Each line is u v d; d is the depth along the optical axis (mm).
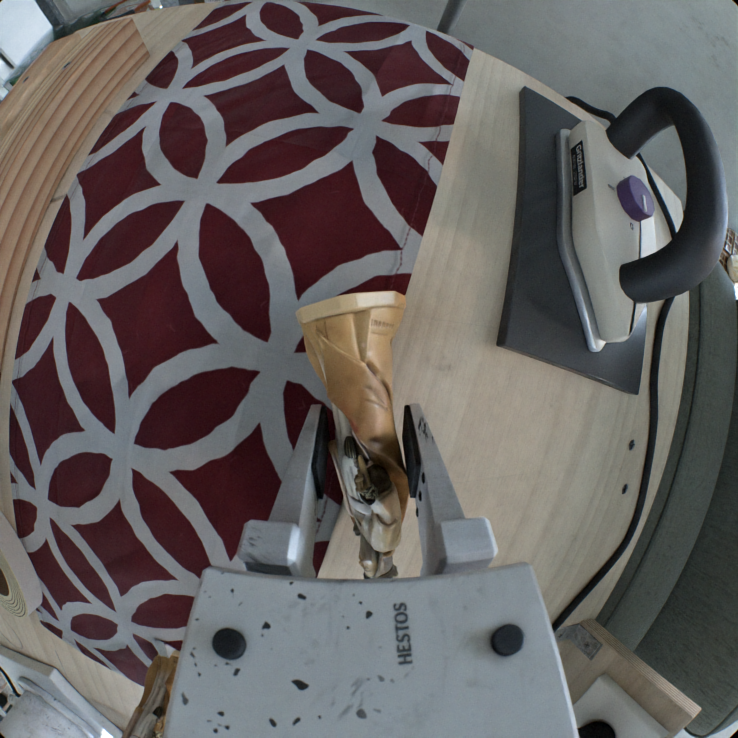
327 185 134
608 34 258
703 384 189
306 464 91
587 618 167
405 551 142
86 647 109
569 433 155
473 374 146
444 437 144
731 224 479
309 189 133
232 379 130
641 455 167
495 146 148
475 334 146
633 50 256
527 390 151
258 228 131
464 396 145
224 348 129
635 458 166
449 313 144
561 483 155
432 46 141
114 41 77
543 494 154
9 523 103
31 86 63
